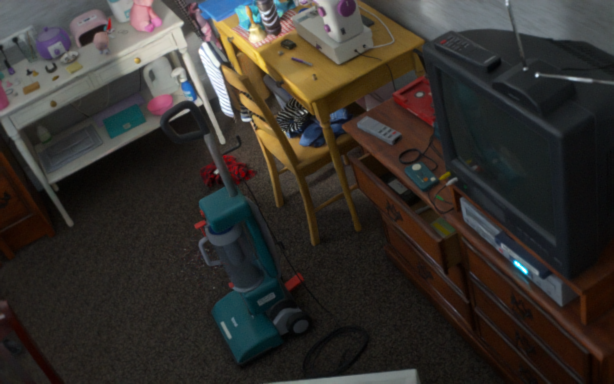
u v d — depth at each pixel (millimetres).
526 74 1635
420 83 2802
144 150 4322
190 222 3759
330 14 2874
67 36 3744
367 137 2705
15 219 3803
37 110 3571
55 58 3746
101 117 4098
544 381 2326
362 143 2699
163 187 4023
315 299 3069
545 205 1760
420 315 2985
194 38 4296
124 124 3920
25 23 3821
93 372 3208
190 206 3849
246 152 4055
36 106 3559
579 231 1736
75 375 3221
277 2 3394
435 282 2839
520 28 2389
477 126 1862
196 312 3310
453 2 2685
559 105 1599
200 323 3257
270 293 2976
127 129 3941
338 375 2881
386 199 2647
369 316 3049
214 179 3927
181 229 3739
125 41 3669
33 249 3933
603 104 1593
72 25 3794
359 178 2817
